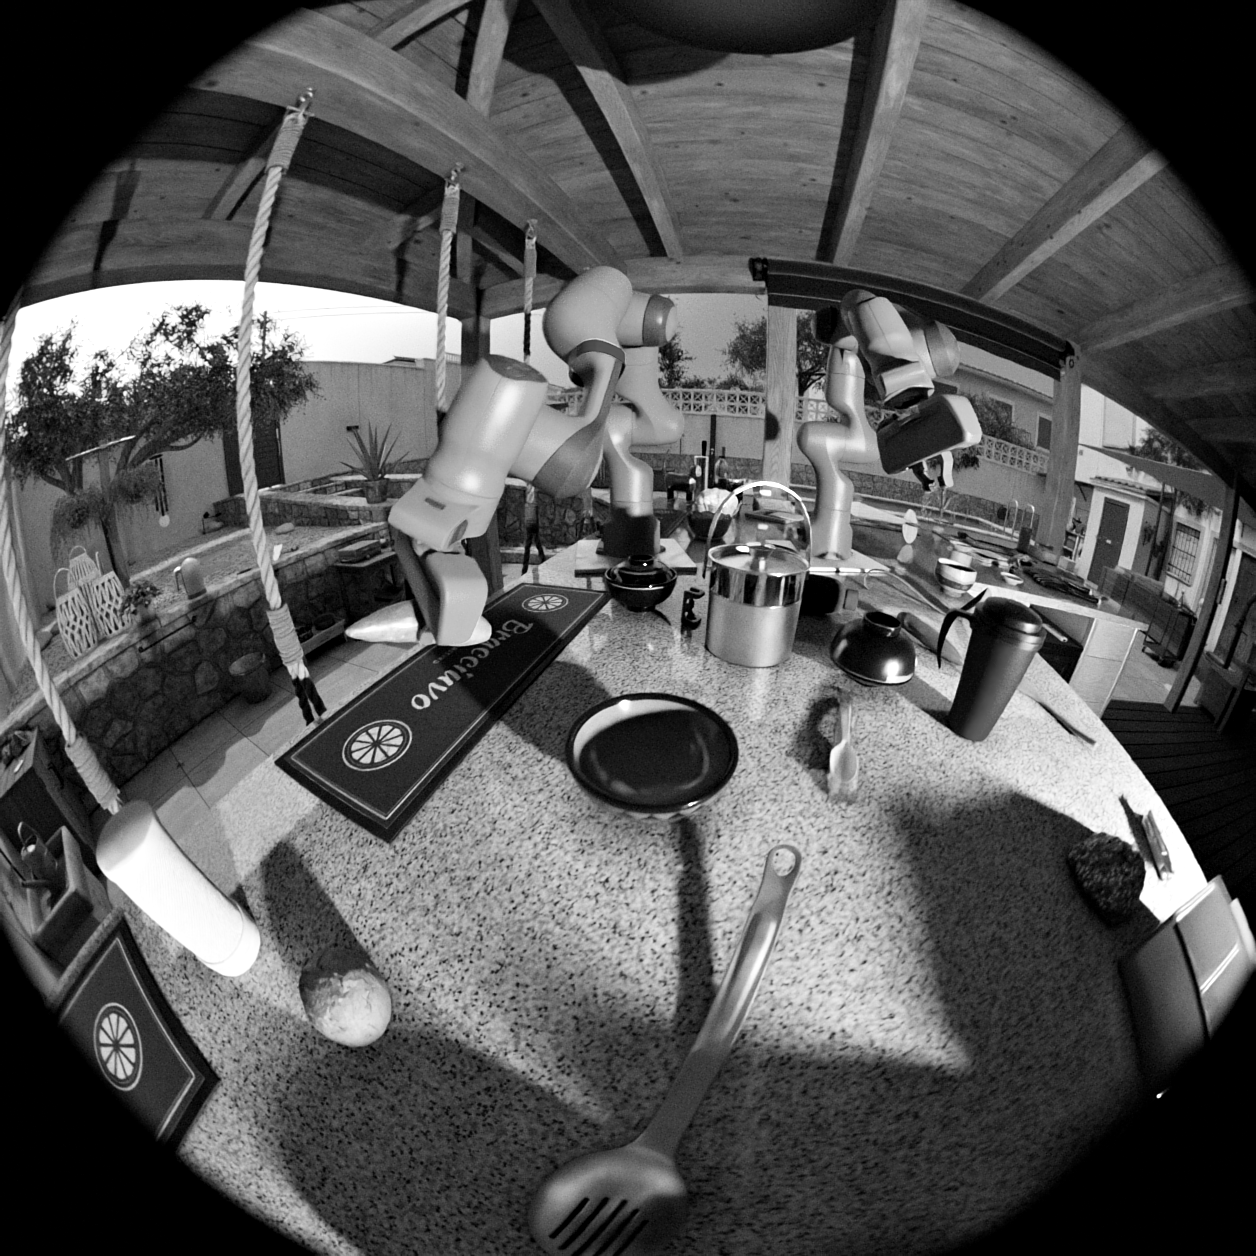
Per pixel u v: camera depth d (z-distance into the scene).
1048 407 8.739
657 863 0.283
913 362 0.374
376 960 0.177
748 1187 0.055
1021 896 0.188
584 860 0.284
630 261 1.505
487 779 0.358
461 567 0.382
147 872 0.078
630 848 0.297
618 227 1.355
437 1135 0.075
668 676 0.535
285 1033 0.097
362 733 0.392
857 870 0.260
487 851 0.284
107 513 1.004
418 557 0.414
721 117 0.579
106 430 1.202
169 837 0.112
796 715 0.455
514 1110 0.104
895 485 8.896
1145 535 3.463
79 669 0.617
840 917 0.224
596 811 0.332
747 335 10.100
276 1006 0.111
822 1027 0.150
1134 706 1.529
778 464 1.793
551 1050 0.146
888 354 0.421
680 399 9.607
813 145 0.626
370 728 0.402
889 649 0.449
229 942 0.120
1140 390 0.788
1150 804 0.189
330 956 0.153
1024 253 0.606
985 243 0.759
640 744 0.374
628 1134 0.096
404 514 0.309
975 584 0.996
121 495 1.137
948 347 0.409
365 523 3.143
